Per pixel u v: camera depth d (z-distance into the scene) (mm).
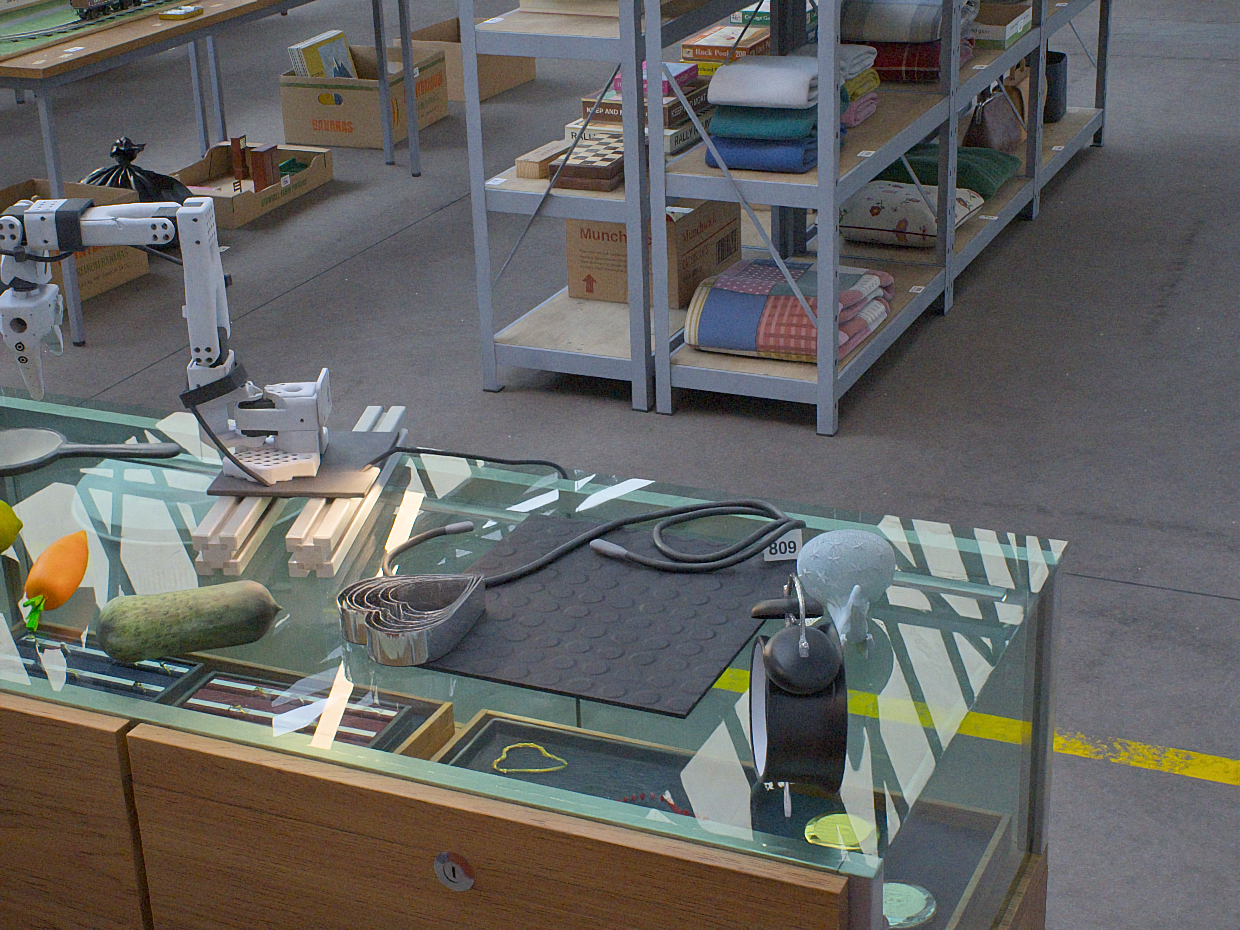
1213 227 5898
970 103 6913
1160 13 8803
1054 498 4197
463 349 5158
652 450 4506
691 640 1675
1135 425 4543
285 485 1892
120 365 5135
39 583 1754
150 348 5246
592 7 4650
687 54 5449
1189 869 2979
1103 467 4335
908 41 5157
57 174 5106
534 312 5028
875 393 4778
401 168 6833
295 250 6003
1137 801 3149
